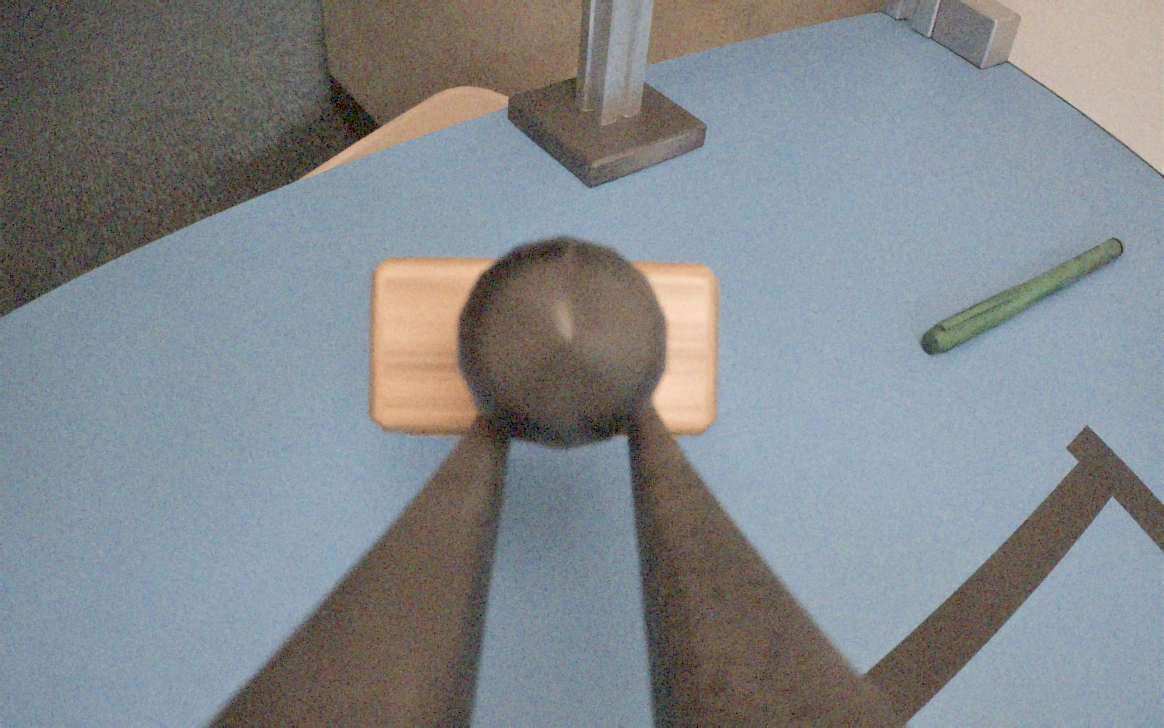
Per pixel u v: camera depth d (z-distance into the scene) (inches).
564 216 12.20
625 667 7.88
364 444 9.38
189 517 8.56
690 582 3.35
